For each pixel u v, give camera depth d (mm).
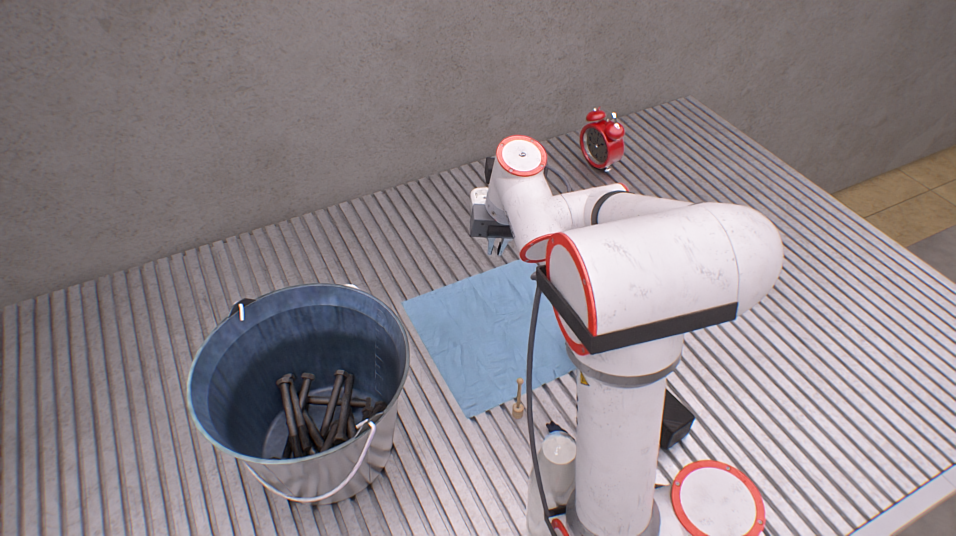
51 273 1484
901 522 1037
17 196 1340
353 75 1514
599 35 1777
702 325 582
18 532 1019
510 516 1039
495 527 1026
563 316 606
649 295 553
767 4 2005
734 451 1121
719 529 797
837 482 1081
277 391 1143
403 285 1393
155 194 1477
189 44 1304
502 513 1042
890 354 1270
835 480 1084
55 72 1226
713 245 569
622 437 657
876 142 2906
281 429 1140
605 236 569
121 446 1121
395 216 1553
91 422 1154
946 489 1077
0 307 1480
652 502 754
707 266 564
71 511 1040
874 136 2862
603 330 553
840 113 2609
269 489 1080
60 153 1324
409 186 1636
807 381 1235
